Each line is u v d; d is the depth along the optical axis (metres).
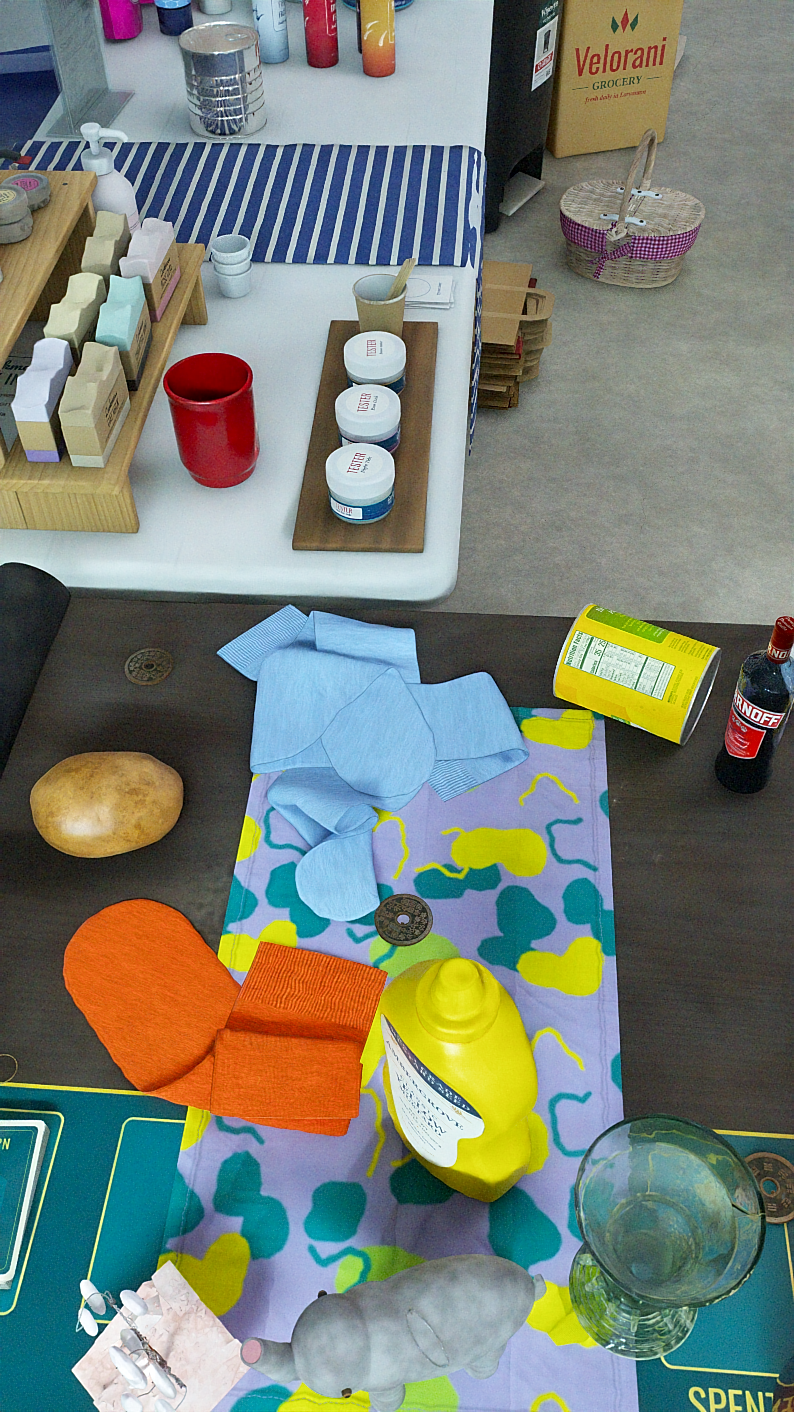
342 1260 0.661
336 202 1.463
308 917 0.804
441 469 1.119
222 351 1.257
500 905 0.807
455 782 0.873
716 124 3.265
